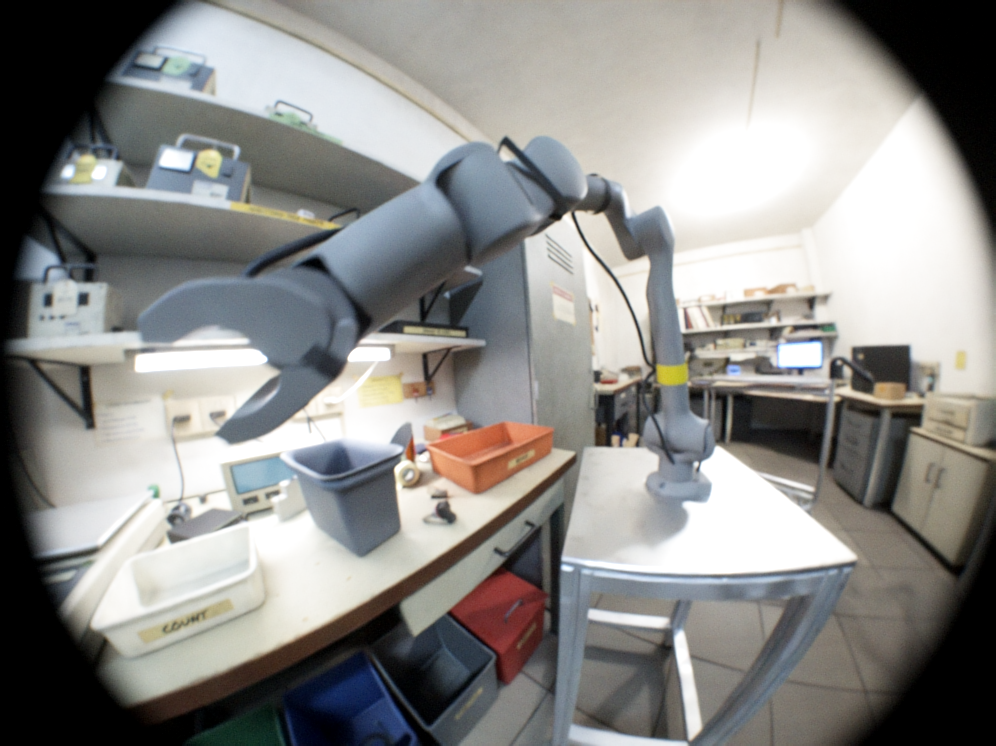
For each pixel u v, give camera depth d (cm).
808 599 13.6
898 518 47.4
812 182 102.2
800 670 26.2
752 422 242.4
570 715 26.7
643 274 318.8
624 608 73.8
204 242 30.4
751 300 216.3
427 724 35.9
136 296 24.0
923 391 53.8
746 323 230.3
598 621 62.0
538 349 76.0
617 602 77.4
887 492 60.9
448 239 12.5
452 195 12.4
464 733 33.3
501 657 46.8
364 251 10.7
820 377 82.7
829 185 96.2
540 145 13.6
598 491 39.6
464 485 45.7
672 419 34.5
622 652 55.8
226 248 35.5
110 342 13.8
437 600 27.6
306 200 54.0
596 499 37.1
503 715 40.0
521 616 56.7
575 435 100.4
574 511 34.4
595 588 23.6
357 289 11.2
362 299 11.7
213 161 22.3
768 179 119.0
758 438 219.7
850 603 34.0
